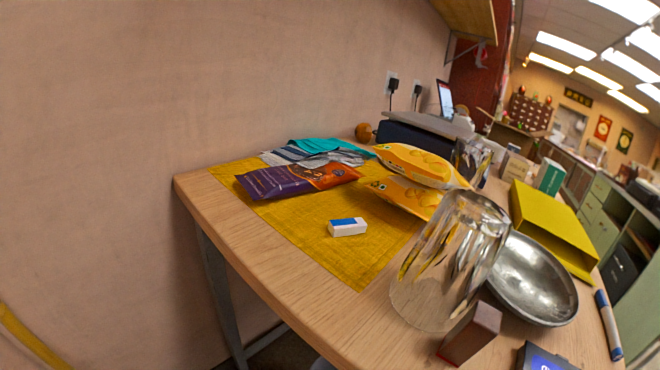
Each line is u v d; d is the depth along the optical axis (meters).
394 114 0.559
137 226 0.319
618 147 3.127
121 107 0.237
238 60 0.339
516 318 0.174
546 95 4.456
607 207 0.945
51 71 0.142
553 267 0.217
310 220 0.290
